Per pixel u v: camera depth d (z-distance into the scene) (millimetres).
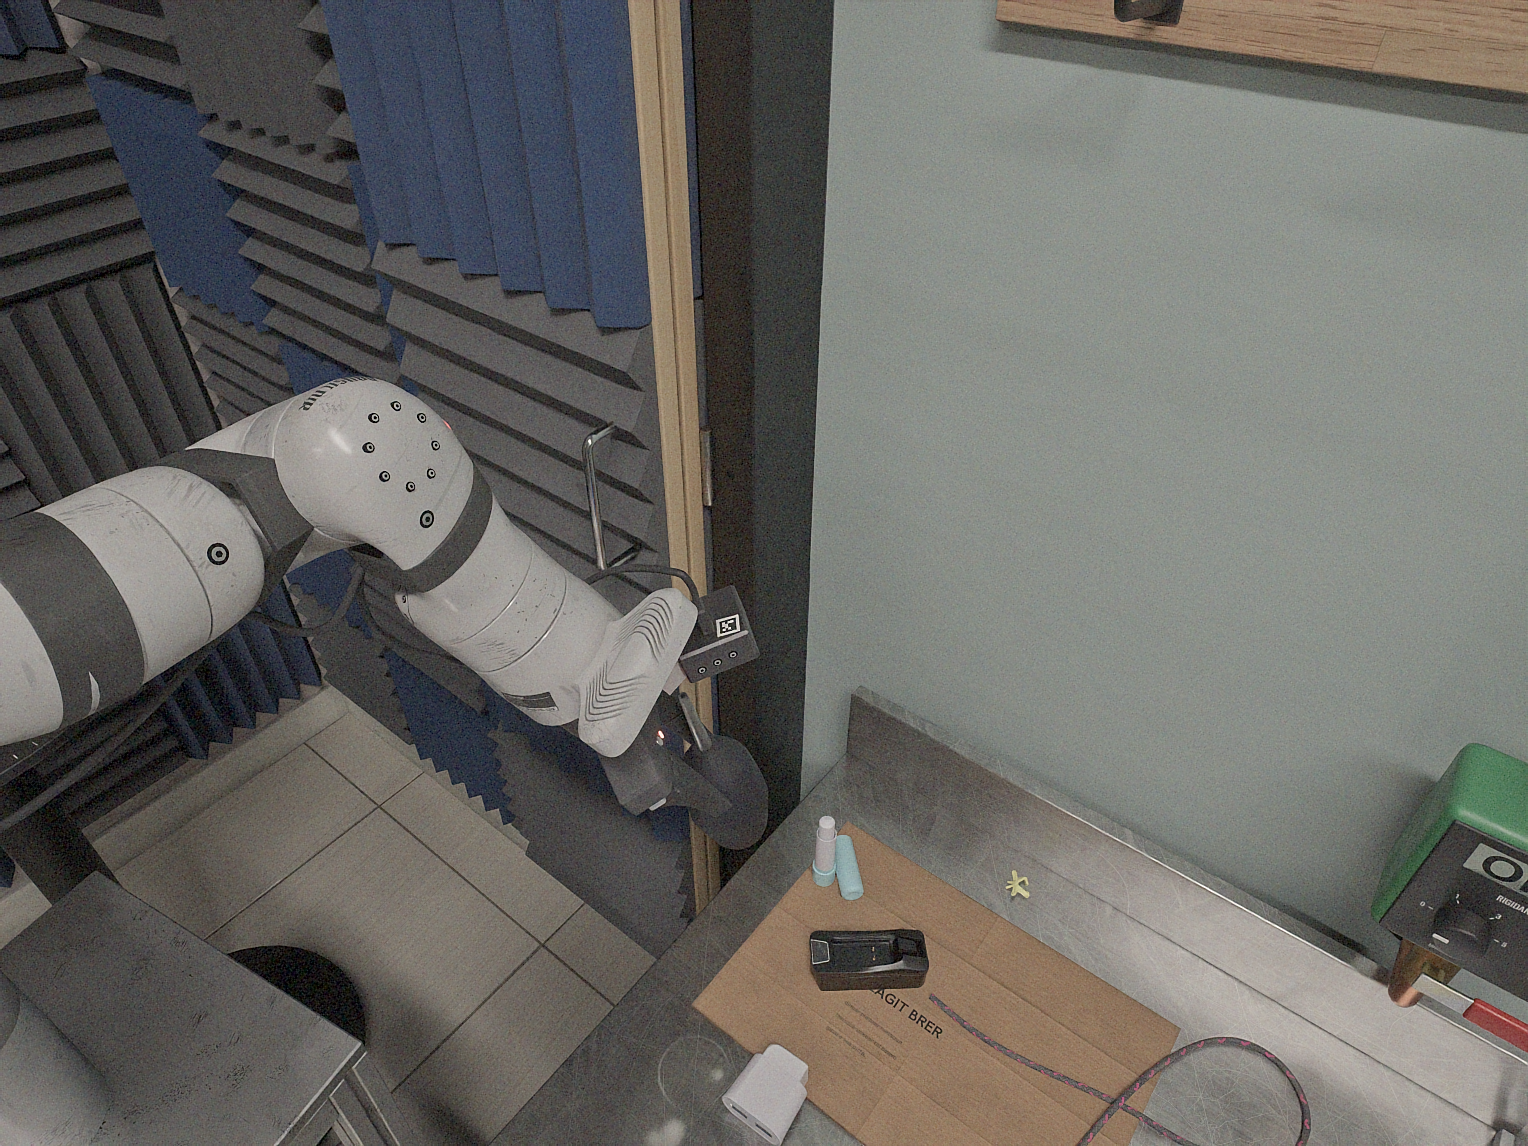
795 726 1007
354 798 1870
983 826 859
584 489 785
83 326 1349
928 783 877
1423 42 425
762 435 733
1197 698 694
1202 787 733
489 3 587
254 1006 804
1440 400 505
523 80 588
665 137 603
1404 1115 683
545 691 500
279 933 1657
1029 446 675
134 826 1742
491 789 1647
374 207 756
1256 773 695
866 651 898
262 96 980
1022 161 578
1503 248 457
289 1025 792
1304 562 594
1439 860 514
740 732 951
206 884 1728
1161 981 758
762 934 784
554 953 1629
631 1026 732
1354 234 492
